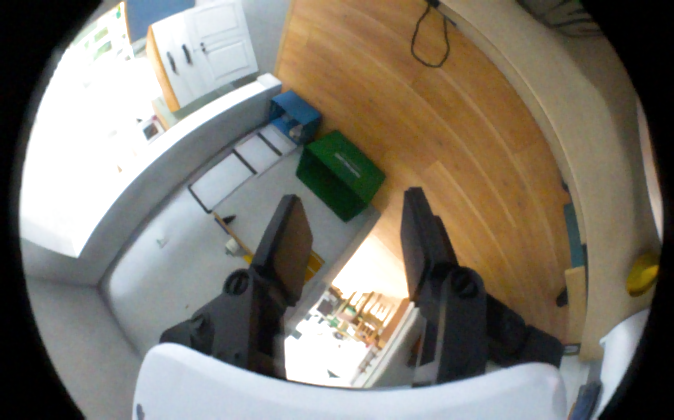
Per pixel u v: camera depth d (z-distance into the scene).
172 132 0.853
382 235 1.960
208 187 1.236
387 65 0.784
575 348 0.739
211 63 0.926
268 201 1.394
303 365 4.259
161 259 0.956
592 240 0.072
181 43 0.637
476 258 1.307
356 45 0.775
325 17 0.700
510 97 0.515
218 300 0.055
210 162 1.288
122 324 0.641
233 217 1.235
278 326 0.063
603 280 0.063
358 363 5.630
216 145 1.248
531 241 0.856
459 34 0.462
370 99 1.002
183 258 1.034
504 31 0.050
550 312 0.958
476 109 0.673
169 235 1.026
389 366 1.324
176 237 1.047
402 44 0.652
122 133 1.339
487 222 1.044
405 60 0.711
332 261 1.448
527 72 0.059
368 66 0.844
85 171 0.900
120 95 1.322
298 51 0.973
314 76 1.080
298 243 0.080
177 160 0.971
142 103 1.826
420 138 0.994
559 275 0.764
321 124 1.387
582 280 0.331
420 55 0.649
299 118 1.218
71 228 0.461
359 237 1.574
